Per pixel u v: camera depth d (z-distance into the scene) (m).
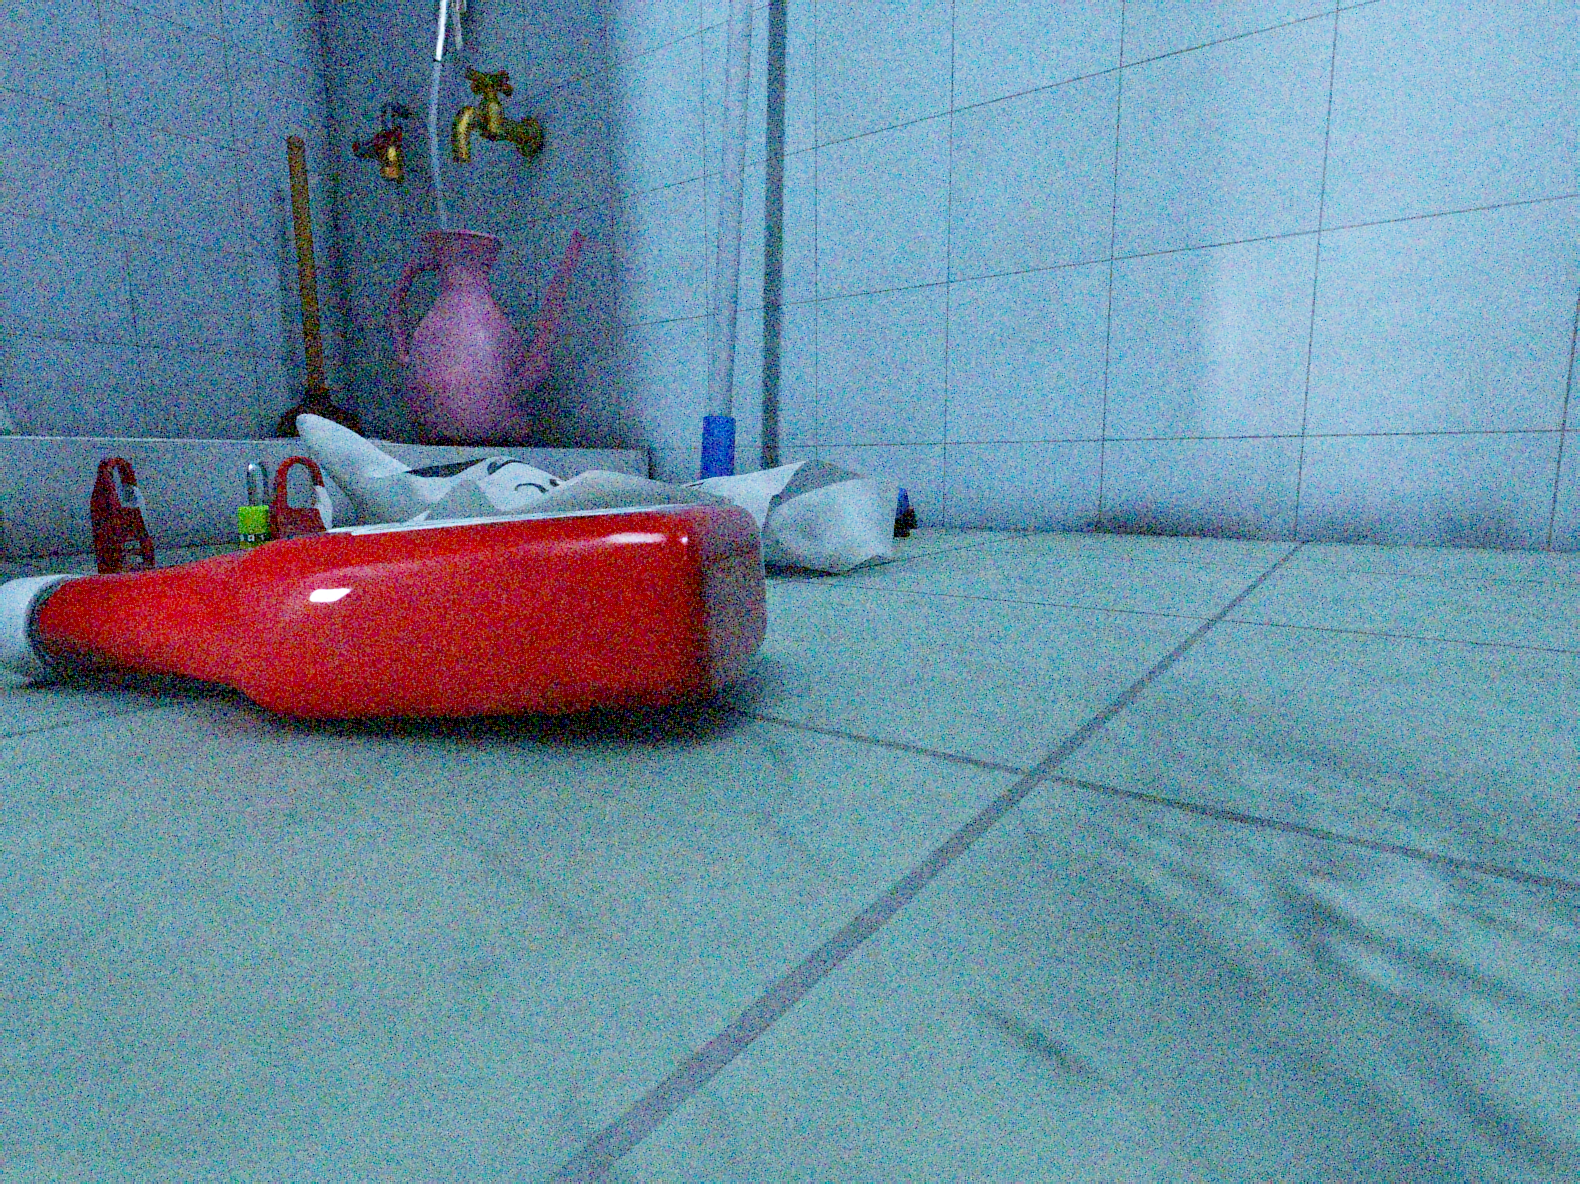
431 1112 0.079
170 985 0.099
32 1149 0.075
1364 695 0.219
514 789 0.158
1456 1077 0.083
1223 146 0.656
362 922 0.112
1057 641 0.287
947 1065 0.085
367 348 1.380
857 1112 0.079
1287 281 0.643
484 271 1.025
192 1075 0.084
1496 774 0.163
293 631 0.181
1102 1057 0.086
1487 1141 0.075
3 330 1.071
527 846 0.134
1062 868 0.126
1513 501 0.584
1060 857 0.130
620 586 0.170
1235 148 0.652
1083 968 0.101
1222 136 0.656
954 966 0.102
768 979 0.099
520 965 0.102
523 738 0.188
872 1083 0.082
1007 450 0.785
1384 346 0.614
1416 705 0.210
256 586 0.183
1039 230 0.744
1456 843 0.134
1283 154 0.635
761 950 0.105
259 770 0.169
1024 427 0.773
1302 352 0.643
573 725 0.197
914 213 0.809
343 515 0.740
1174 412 0.700
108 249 1.151
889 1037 0.089
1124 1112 0.079
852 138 0.837
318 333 1.283
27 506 0.568
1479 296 0.581
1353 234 0.616
